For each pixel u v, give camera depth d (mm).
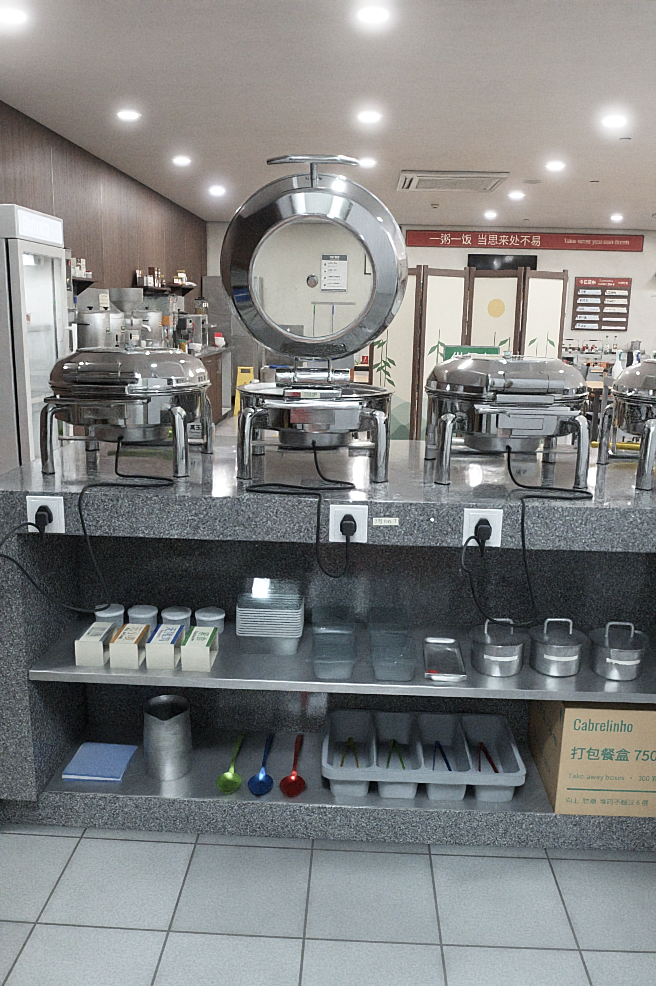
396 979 1609
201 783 2105
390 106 4773
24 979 1585
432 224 11022
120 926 1734
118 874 1898
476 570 2241
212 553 2263
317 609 2287
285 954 1668
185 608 2223
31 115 5125
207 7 3244
